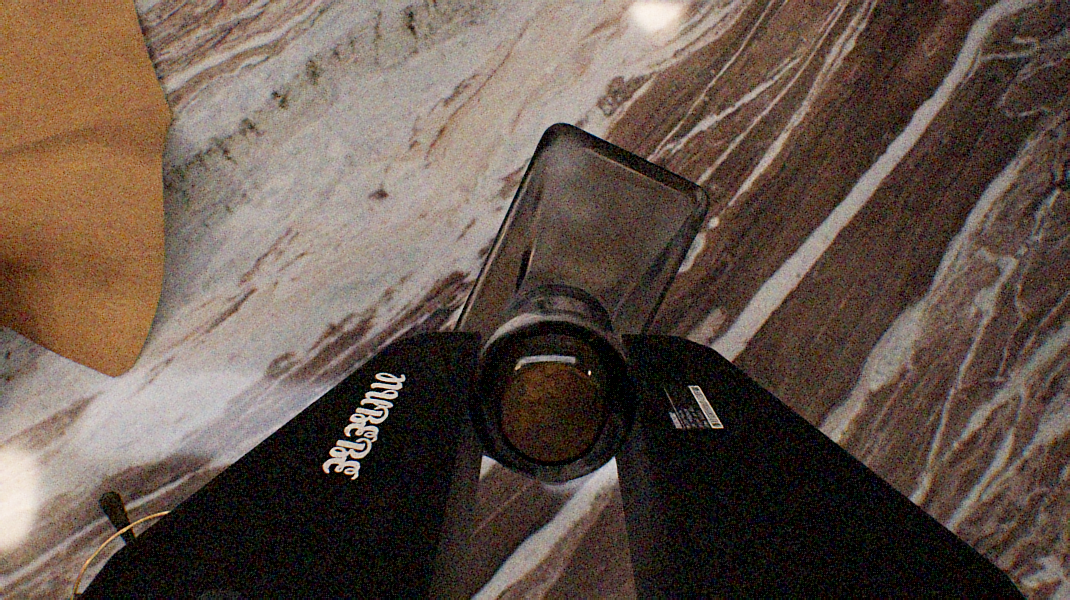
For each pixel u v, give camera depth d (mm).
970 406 320
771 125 356
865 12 380
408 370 116
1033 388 324
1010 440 316
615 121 351
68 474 288
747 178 347
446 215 331
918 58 374
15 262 279
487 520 293
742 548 78
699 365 119
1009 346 329
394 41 357
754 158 350
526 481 298
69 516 283
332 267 320
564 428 101
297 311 313
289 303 314
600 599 287
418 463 92
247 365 305
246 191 328
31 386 297
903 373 322
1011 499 309
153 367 302
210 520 82
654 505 90
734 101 359
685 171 346
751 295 329
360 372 115
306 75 348
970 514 306
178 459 292
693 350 124
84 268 286
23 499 284
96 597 71
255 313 312
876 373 322
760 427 101
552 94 354
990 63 376
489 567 287
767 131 355
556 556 290
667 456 94
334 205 329
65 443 291
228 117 339
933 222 346
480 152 342
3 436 291
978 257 342
